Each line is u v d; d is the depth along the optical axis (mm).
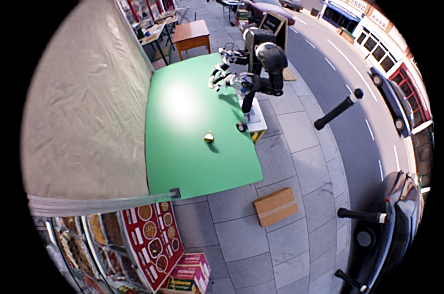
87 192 215
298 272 955
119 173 424
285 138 1526
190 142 702
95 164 288
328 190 1300
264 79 539
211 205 1315
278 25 1195
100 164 316
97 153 306
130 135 565
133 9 811
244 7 2699
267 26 1406
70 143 172
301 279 894
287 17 2273
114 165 400
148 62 784
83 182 209
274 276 979
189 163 667
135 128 623
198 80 843
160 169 659
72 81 145
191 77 857
